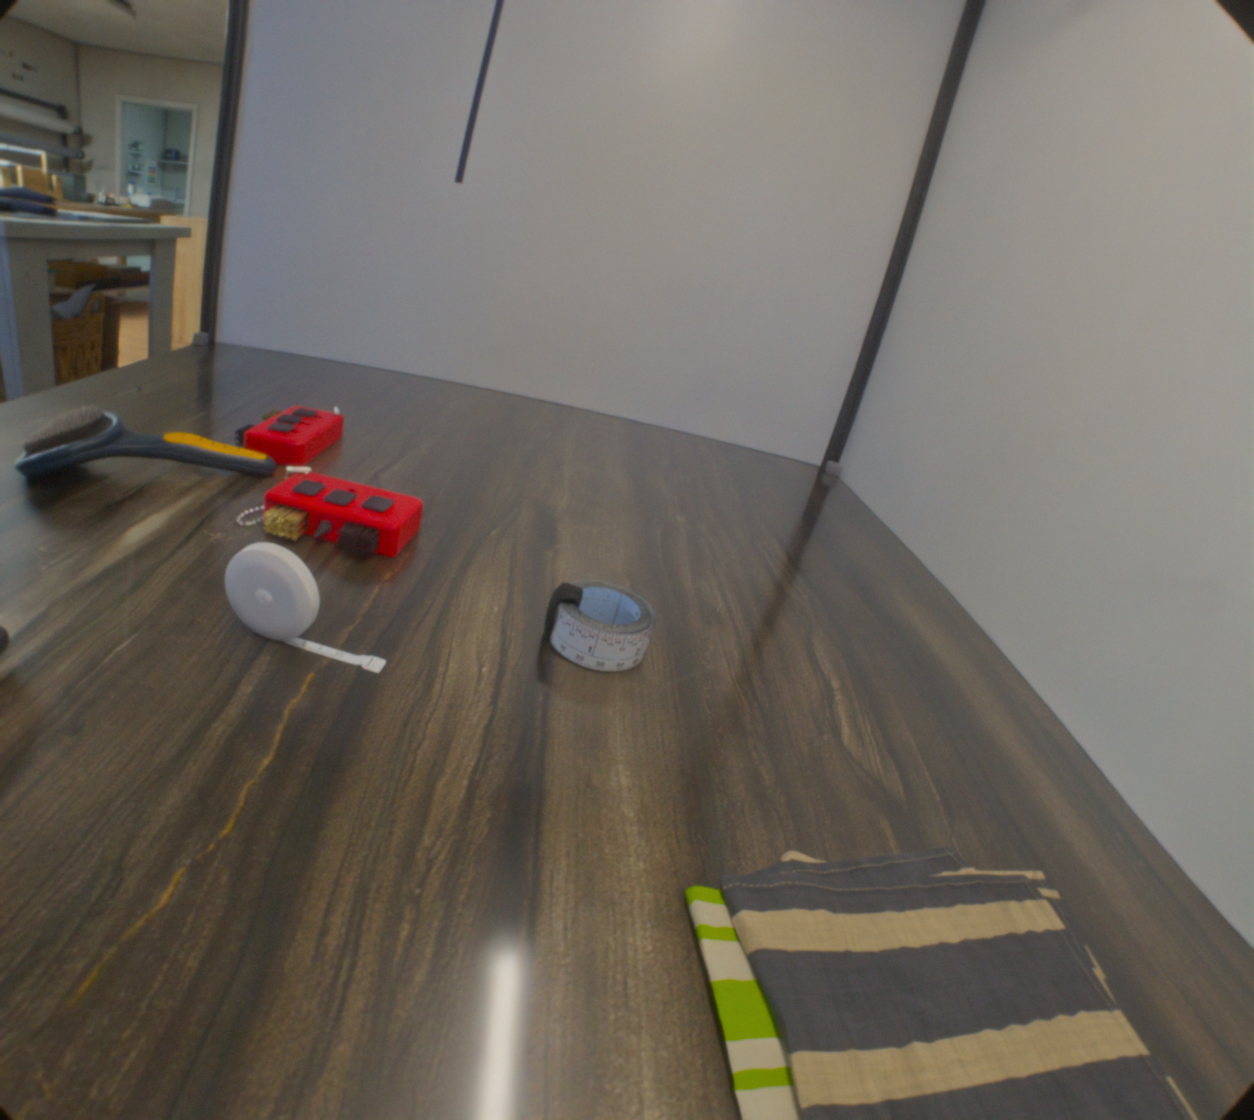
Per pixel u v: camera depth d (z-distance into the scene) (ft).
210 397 2.124
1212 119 1.177
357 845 0.759
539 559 1.596
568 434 2.655
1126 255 1.415
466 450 2.192
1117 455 1.414
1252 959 0.835
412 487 1.806
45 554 1.074
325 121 2.447
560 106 2.480
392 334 2.924
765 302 2.899
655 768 1.032
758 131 2.538
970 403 2.132
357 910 0.676
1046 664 1.560
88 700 0.809
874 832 0.993
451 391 2.875
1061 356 1.666
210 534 1.317
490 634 1.261
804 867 0.855
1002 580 1.820
